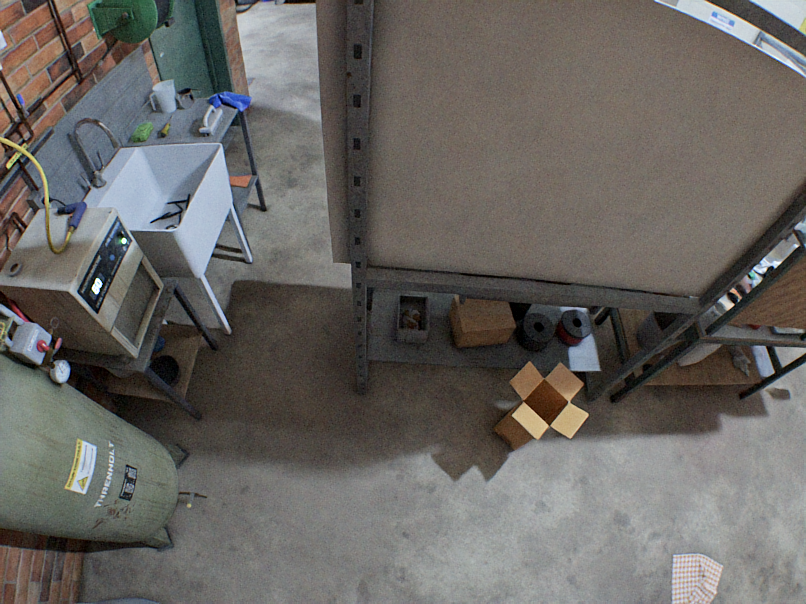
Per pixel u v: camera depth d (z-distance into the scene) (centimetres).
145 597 132.0
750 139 68.1
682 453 189.1
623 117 70.6
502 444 188.8
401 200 95.3
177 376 164.8
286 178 278.1
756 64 53.2
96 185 145.8
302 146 300.1
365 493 171.7
